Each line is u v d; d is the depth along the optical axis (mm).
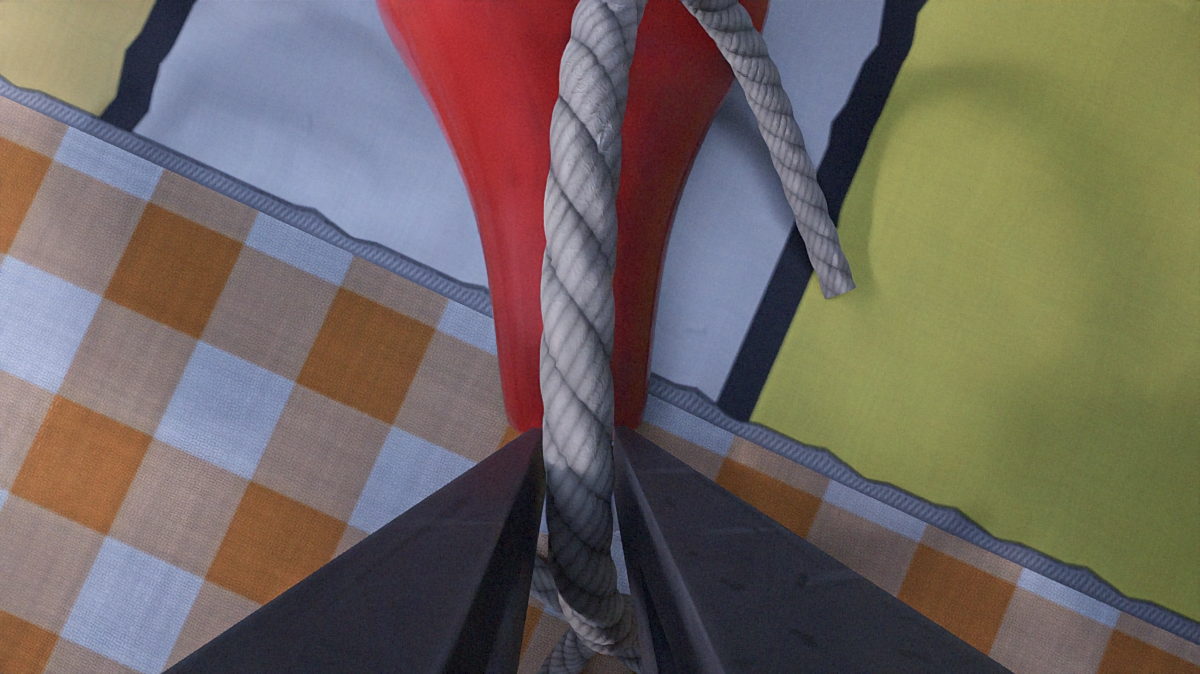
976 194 201
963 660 50
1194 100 203
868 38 203
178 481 196
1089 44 204
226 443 196
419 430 197
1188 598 197
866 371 199
